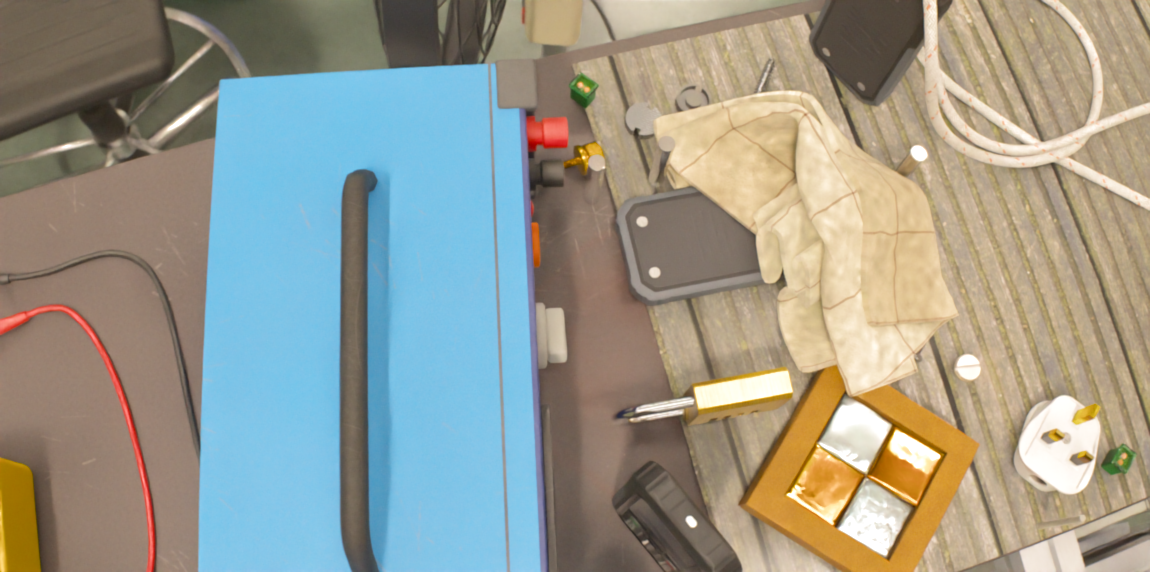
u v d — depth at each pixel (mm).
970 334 570
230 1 1831
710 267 570
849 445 539
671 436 560
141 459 559
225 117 487
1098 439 528
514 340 450
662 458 557
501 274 460
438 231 466
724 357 570
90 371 578
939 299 558
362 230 431
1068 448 528
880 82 584
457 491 431
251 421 442
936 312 556
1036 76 621
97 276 596
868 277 539
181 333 584
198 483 557
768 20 639
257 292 460
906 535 520
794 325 569
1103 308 573
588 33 1791
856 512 528
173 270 596
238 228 469
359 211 433
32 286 595
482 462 434
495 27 791
